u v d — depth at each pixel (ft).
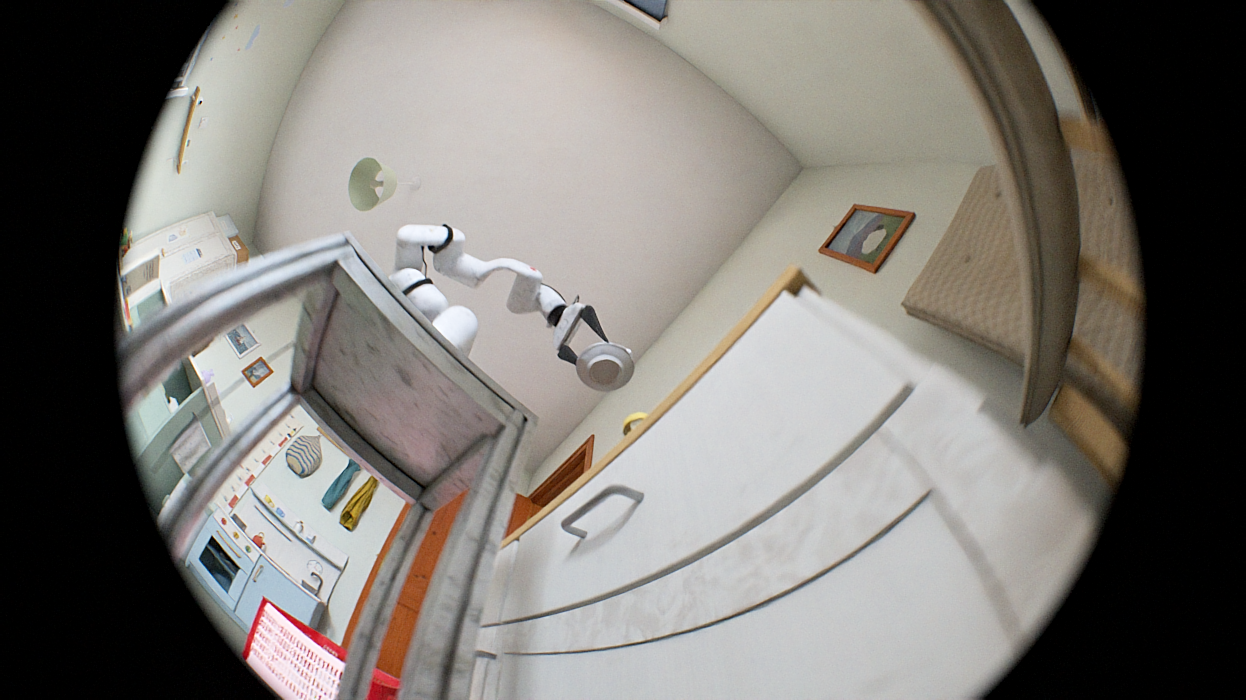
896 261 2.368
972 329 1.057
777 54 2.836
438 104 4.590
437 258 2.460
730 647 0.365
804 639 0.282
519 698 0.517
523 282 2.649
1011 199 0.245
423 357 1.027
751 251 5.384
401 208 5.404
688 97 4.838
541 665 0.629
